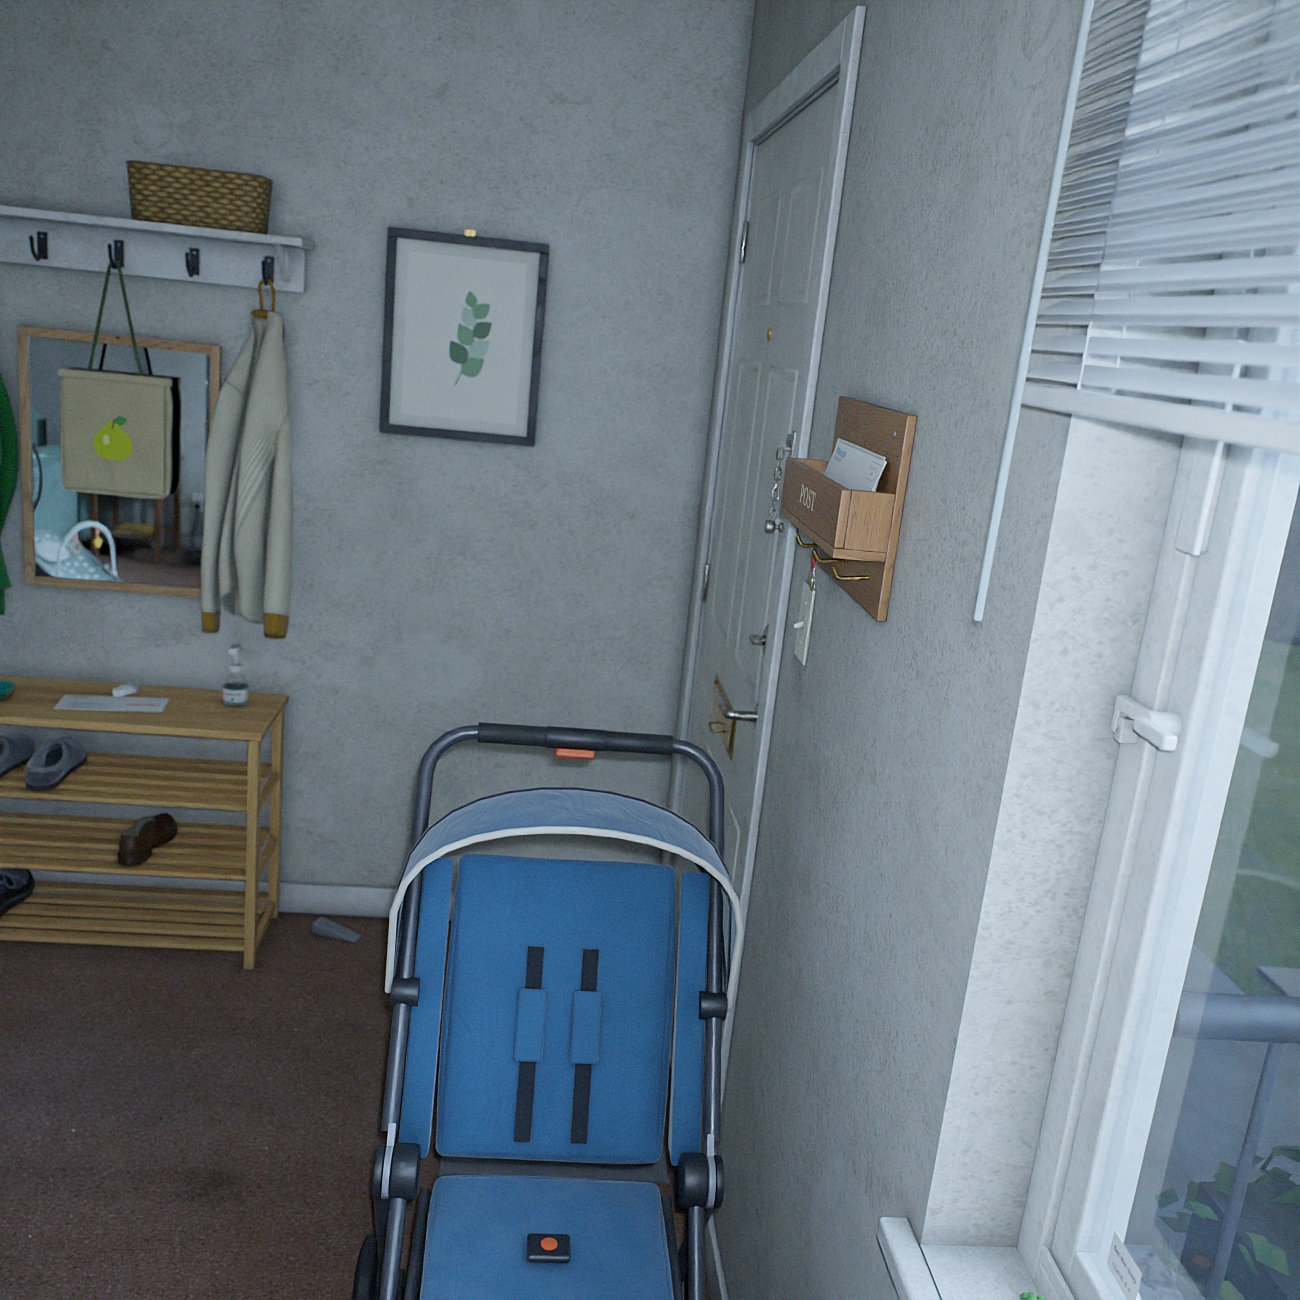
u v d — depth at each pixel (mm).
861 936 1457
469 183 2913
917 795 1295
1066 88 1050
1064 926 1110
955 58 1356
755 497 2395
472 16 2822
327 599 3142
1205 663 960
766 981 1952
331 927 3246
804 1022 1694
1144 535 1020
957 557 1228
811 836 1733
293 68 2820
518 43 2844
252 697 3132
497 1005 1773
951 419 1278
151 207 2737
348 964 3118
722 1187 1673
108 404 2910
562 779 3321
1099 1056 1077
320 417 3025
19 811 3222
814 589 1695
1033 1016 1132
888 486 1444
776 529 2161
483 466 3087
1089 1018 1085
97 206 2862
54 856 3002
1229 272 708
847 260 1779
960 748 1180
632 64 2875
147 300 2923
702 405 3092
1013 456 1104
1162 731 952
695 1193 1667
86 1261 2105
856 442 1604
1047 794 1074
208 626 2913
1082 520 1013
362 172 2888
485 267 2953
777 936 1899
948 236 1333
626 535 3162
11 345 2925
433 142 2884
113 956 3045
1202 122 761
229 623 3138
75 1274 2076
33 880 3211
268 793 3083
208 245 2886
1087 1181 1082
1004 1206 1184
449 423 3041
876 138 1668
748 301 2648
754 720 2180
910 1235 1198
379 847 3329
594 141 2912
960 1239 1190
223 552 2872
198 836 3172
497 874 1807
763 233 2527
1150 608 1031
